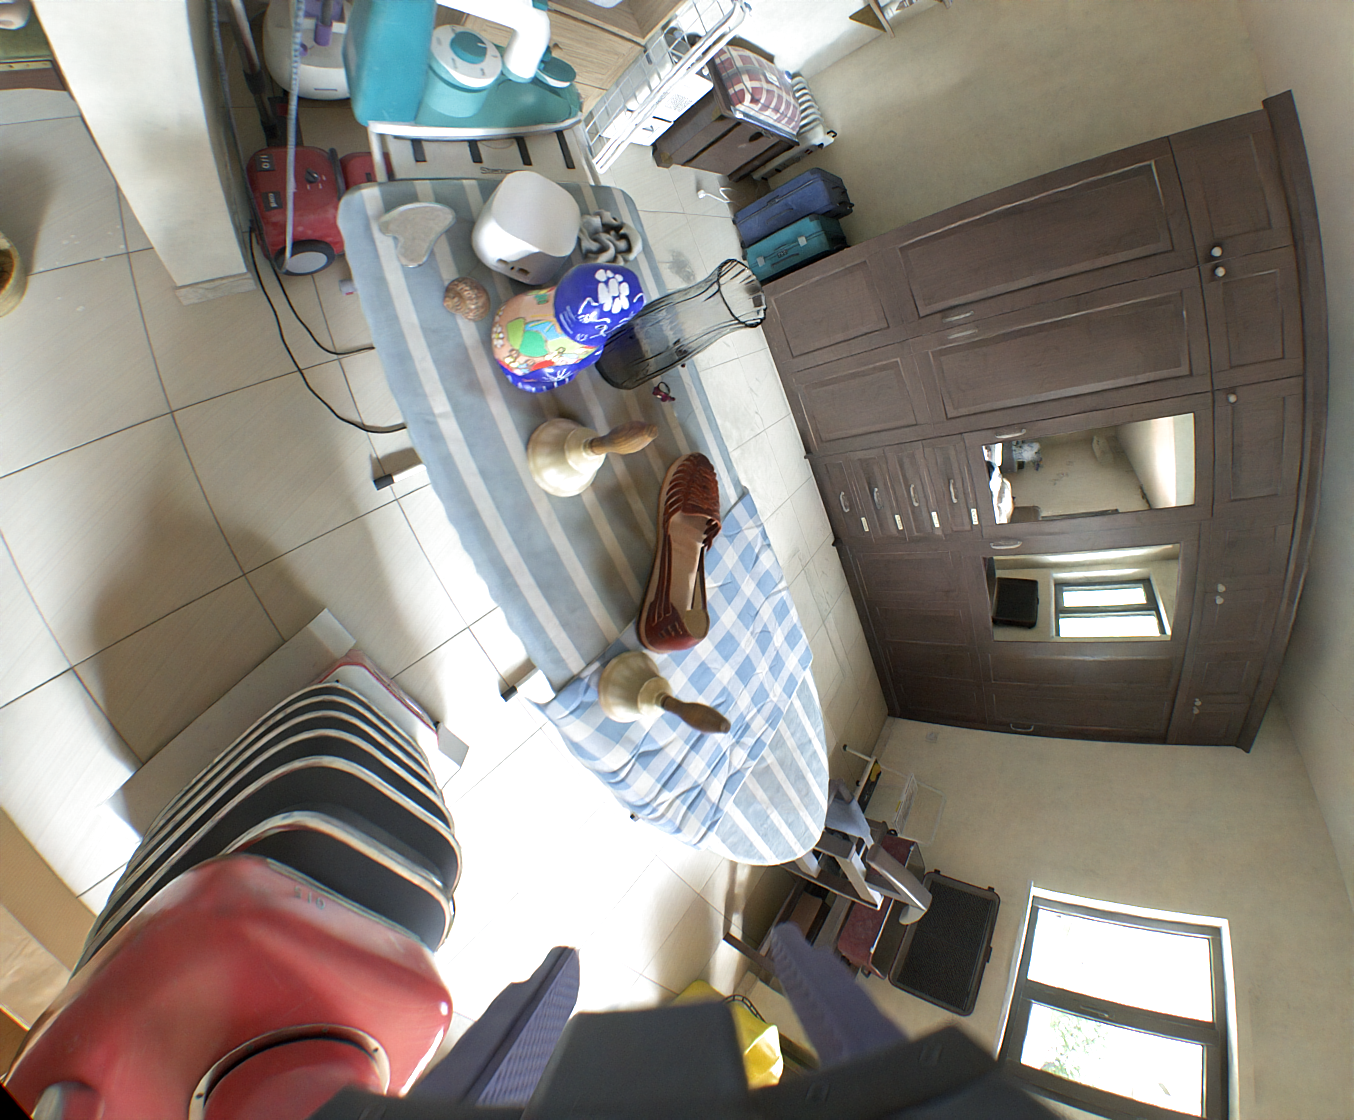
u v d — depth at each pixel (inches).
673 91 45.14
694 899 51.89
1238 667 54.97
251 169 19.47
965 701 99.89
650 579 18.13
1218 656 57.06
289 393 27.28
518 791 37.76
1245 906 33.73
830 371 83.69
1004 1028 36.89
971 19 58.62
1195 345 46.45
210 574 20.45
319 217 24.49
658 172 70.86
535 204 13.41
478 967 26.93
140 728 13.52
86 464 13.49
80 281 12.61
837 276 74.95
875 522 92.06
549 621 14.54
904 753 102.60
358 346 32.71
